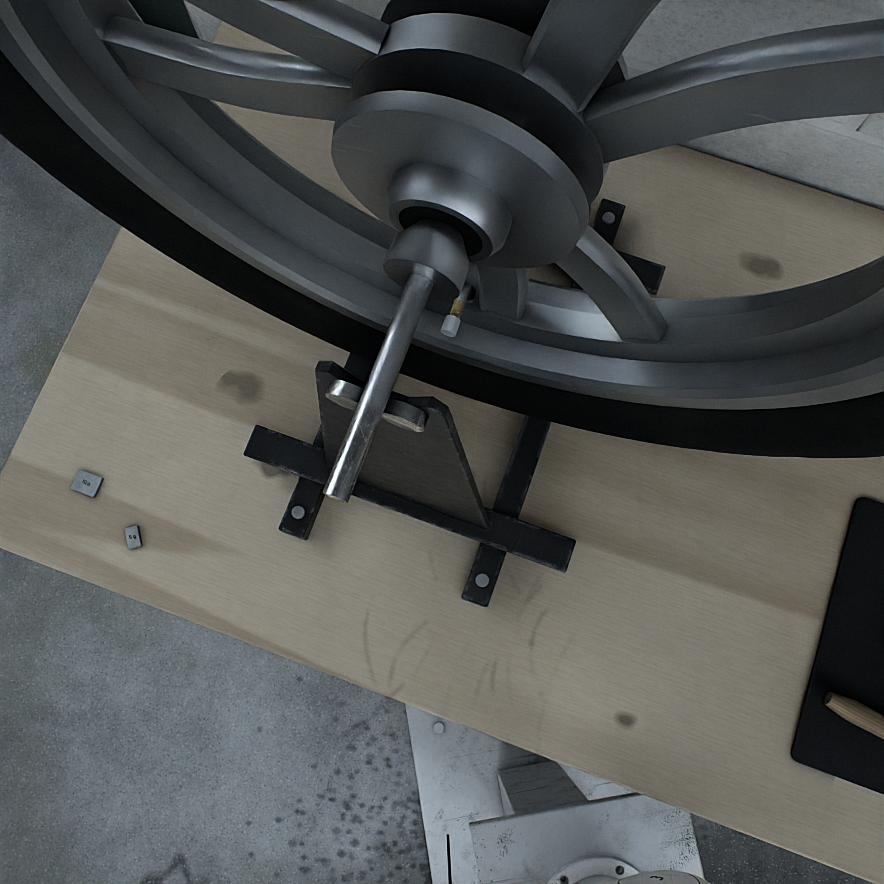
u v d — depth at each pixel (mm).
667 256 786
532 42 315
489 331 600
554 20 296
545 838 797
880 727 671
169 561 722
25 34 389
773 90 292
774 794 681
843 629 706
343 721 1377
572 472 740
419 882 1324
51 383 757
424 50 335
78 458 742
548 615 712
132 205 533
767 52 282
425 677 701
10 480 737
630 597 716
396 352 362
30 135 471
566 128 349
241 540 726
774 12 633
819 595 716
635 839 797
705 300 539
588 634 709
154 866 1328
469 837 1326
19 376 1508
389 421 382
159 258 784
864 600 712
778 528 729
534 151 330
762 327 470
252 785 1355
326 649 706
